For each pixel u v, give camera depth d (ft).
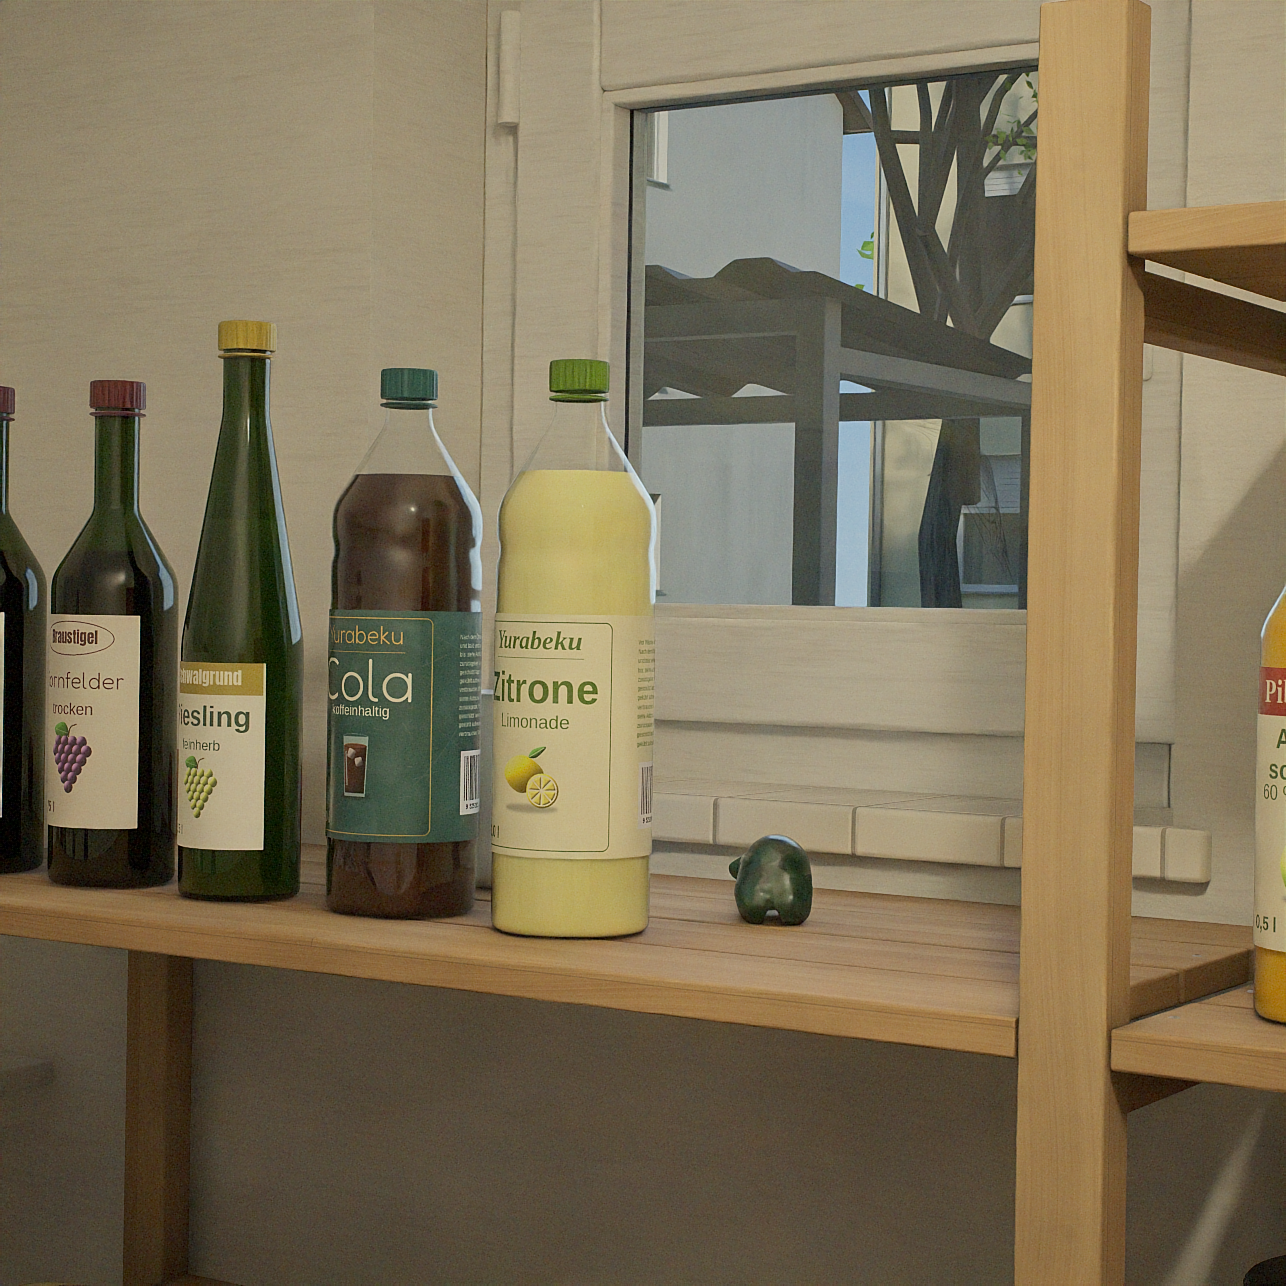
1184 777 4.840
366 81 5.909
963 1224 5.099
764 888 4.557
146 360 6.293
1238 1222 4.790
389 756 4.536
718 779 5.903
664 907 4.804
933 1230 5.135
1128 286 3.520
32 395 6.508
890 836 5.126
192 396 6.211
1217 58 4.797
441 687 4.556
